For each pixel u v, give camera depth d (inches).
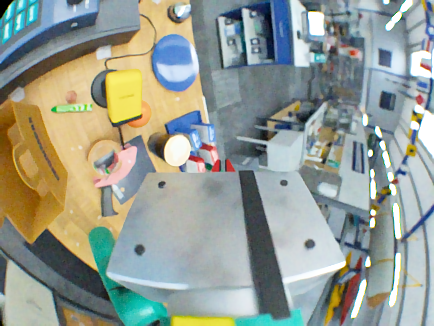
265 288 2.06
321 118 124.18
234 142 92.40
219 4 48.52
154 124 17.57
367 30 266.35
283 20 38.33
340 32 230.84
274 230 3.15
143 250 2.35
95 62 8.80
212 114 71.81
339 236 287.20
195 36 48.50
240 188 4.13
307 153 101.93
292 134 86.12
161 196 3.61
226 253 2.66
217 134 78.73
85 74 8.46
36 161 3.83
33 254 13.63
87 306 28.63
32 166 5.71
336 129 136.71
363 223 194.49
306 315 176.44
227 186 4.15
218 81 67.90
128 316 6.31
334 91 392.65
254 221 3.21
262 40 57.97
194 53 17.74
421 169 193.12
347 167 95.20
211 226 3.11
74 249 10.27
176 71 17.26
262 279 2.19
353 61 248.46
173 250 2.55
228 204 3.65
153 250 2.46
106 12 5.24
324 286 211.44
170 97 18.18
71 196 10.18
